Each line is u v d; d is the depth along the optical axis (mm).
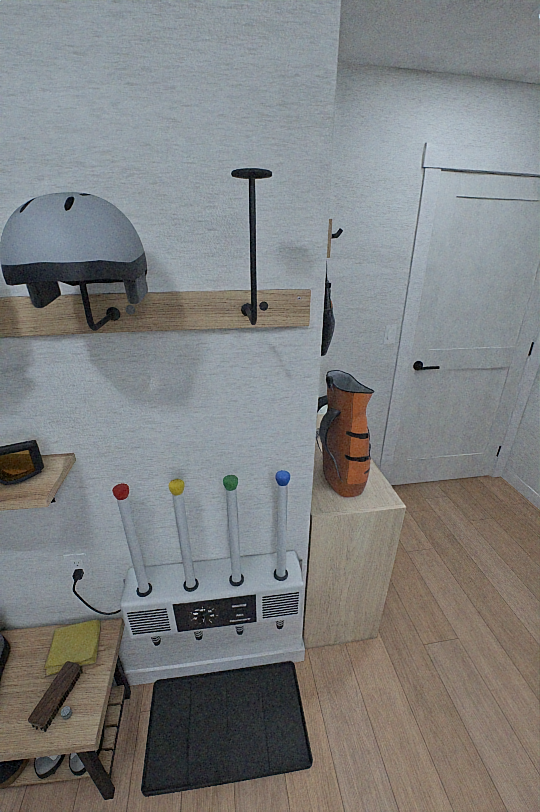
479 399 2473
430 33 1304
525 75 1612
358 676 1506
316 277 882
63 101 667
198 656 1465
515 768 1211
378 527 1337
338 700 1424
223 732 1317
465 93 1673
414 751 1267
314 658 1576
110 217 572
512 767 1214
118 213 606
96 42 637
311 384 1005
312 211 817
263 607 1155
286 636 1490
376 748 1278
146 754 1239
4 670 1097
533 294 2180
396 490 2643
